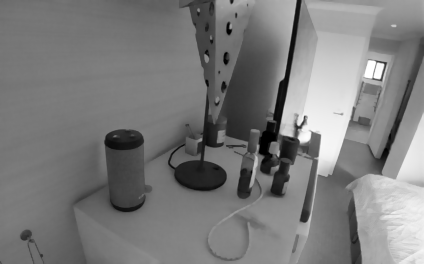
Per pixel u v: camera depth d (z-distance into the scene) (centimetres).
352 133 565.4
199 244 39.8
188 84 77.8
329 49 286.2
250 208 51.0
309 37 119.0
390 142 433.5
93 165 49.9
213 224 45.1
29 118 34.7
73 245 48.8
